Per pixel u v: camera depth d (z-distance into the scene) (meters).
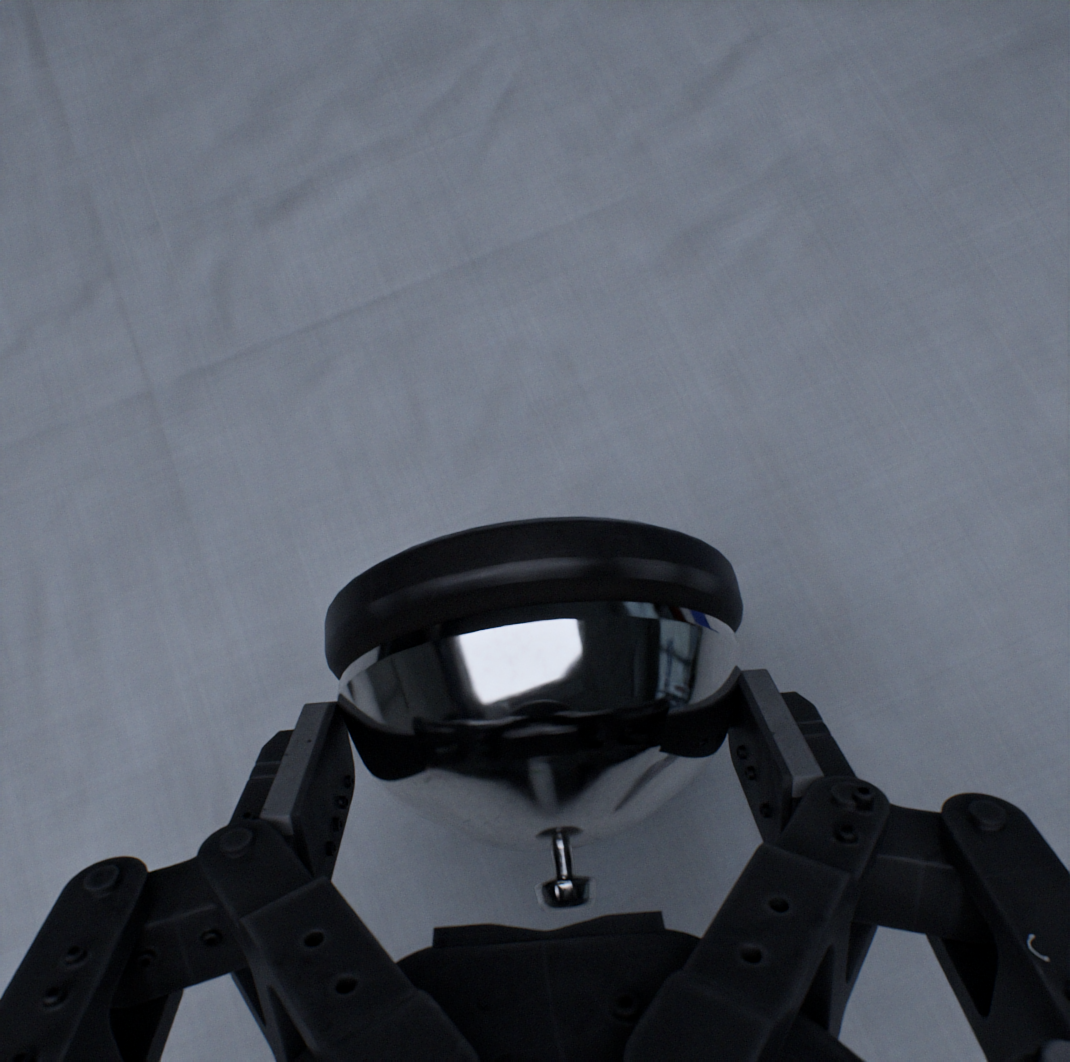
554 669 0.139
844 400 0.327
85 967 0.114
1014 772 0.290
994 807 0.127
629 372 0.337
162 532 0.334
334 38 0.388
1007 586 0.305
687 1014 0.093
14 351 0.360
